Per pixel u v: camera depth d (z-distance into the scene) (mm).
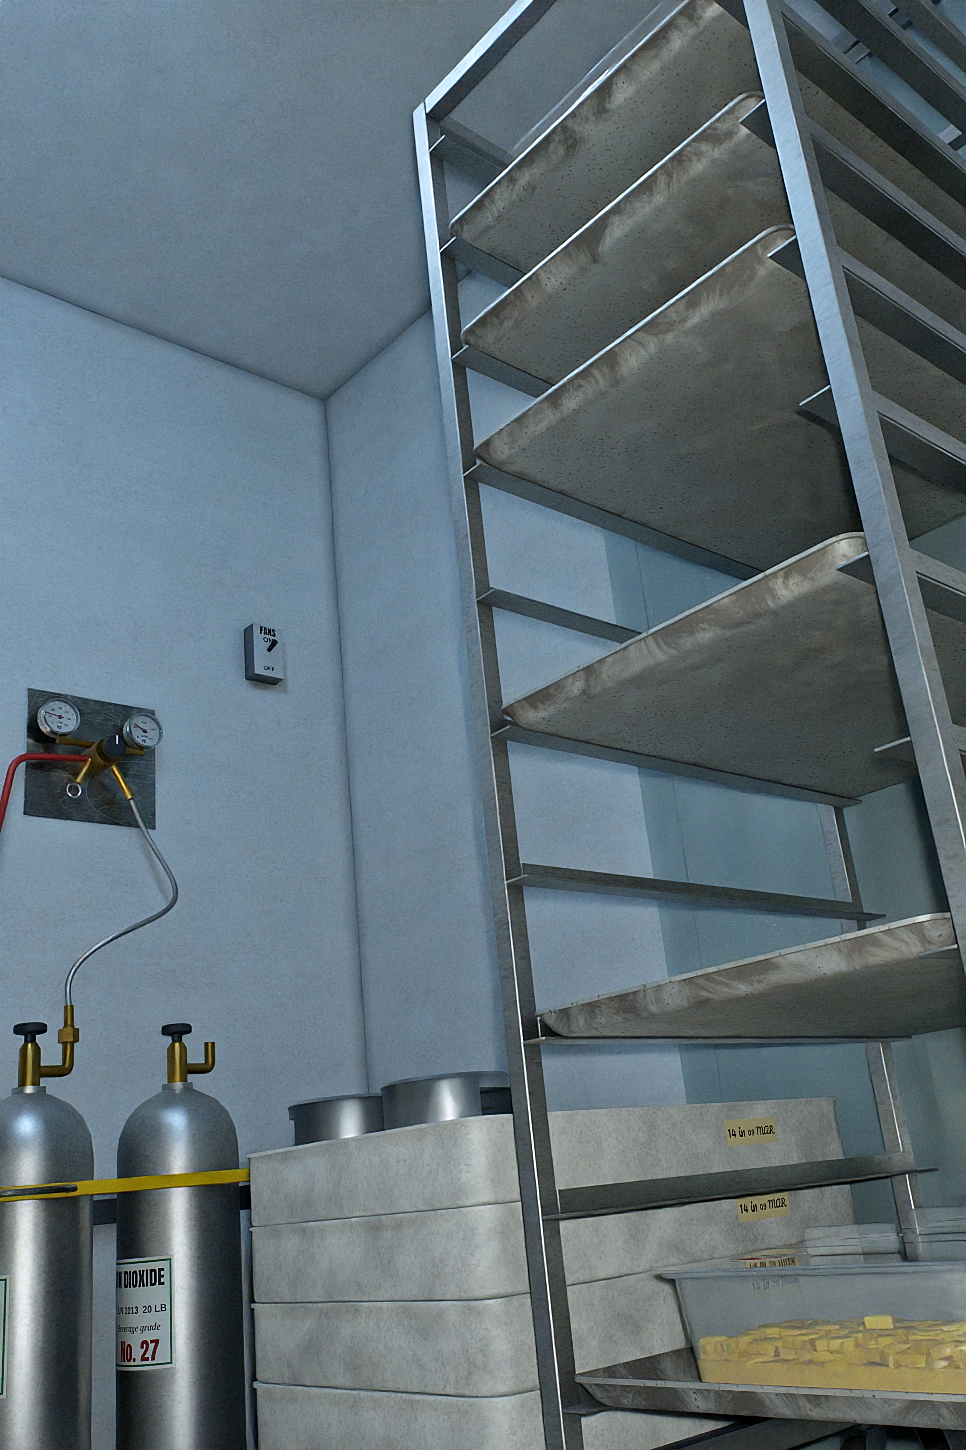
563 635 2355
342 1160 1416
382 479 2905
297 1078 2487
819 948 1006
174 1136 2054
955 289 1487
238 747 2650
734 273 1198
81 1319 1867
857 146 1476
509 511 2535
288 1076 2475
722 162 1263
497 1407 1188
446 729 2577
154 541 2680
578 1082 2148
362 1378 1330
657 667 1217
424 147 1635
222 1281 2013
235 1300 2030
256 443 2964
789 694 1324
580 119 1414
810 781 1637
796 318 1250
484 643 1390
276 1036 2486
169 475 2764
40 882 2272
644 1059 2047
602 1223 1336
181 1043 2190
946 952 929
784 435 1450
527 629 2436
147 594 2625
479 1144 1270
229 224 2569
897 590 998
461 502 1453
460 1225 1253
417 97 2319
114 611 2559
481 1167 1262
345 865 2734
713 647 1184
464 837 2480
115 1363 2088
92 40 2142
